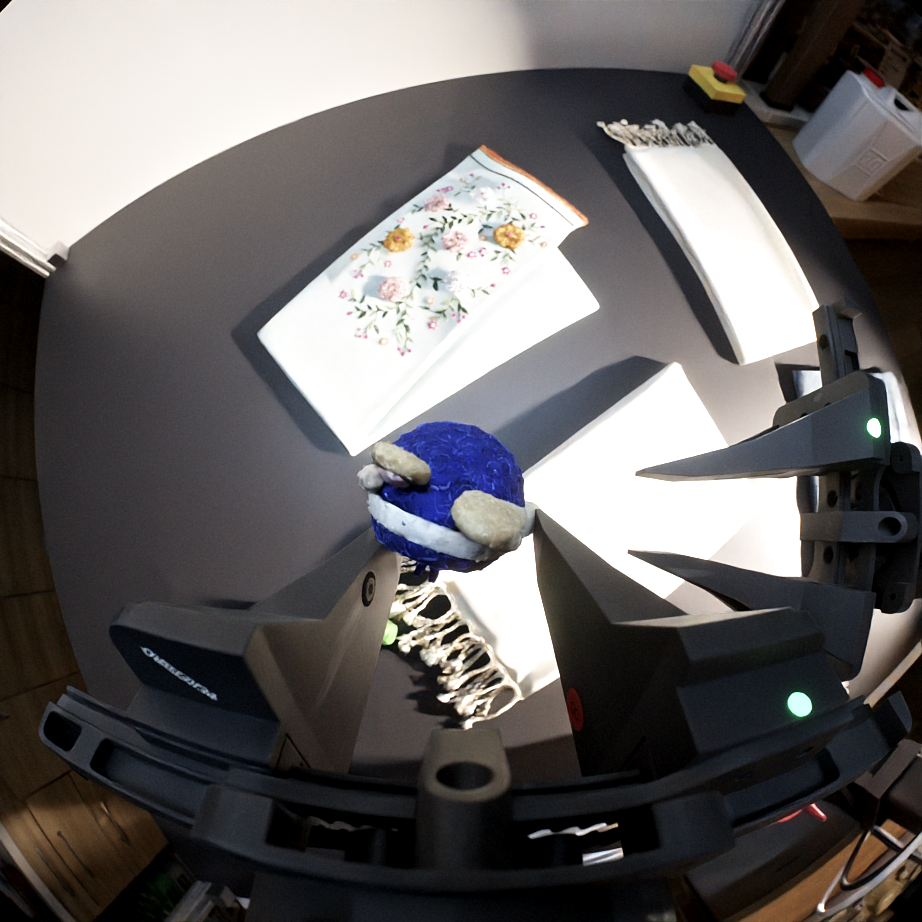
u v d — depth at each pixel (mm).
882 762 159
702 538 337
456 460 81
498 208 377
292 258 387
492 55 394
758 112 548
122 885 515
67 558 347
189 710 50
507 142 406
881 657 321
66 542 350
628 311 377
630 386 367
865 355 373
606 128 404
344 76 374
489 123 411
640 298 378
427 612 343
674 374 354
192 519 354
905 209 579
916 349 1308
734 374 368
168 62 243
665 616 69
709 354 371
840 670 78
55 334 385
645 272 382
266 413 366
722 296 364
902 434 345
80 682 932
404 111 415
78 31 130
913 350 1307
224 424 365
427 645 337
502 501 81
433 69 401
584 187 397
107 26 150
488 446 86
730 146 414
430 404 360
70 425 368
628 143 404
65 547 349
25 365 1040
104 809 683
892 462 89
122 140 307
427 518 80
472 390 367
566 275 371
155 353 376
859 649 74
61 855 395
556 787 50
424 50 366
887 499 95
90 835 564
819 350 120
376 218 392
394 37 334
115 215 408
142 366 375
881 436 83
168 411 368
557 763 322
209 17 214
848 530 95
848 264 391
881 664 319
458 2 298
